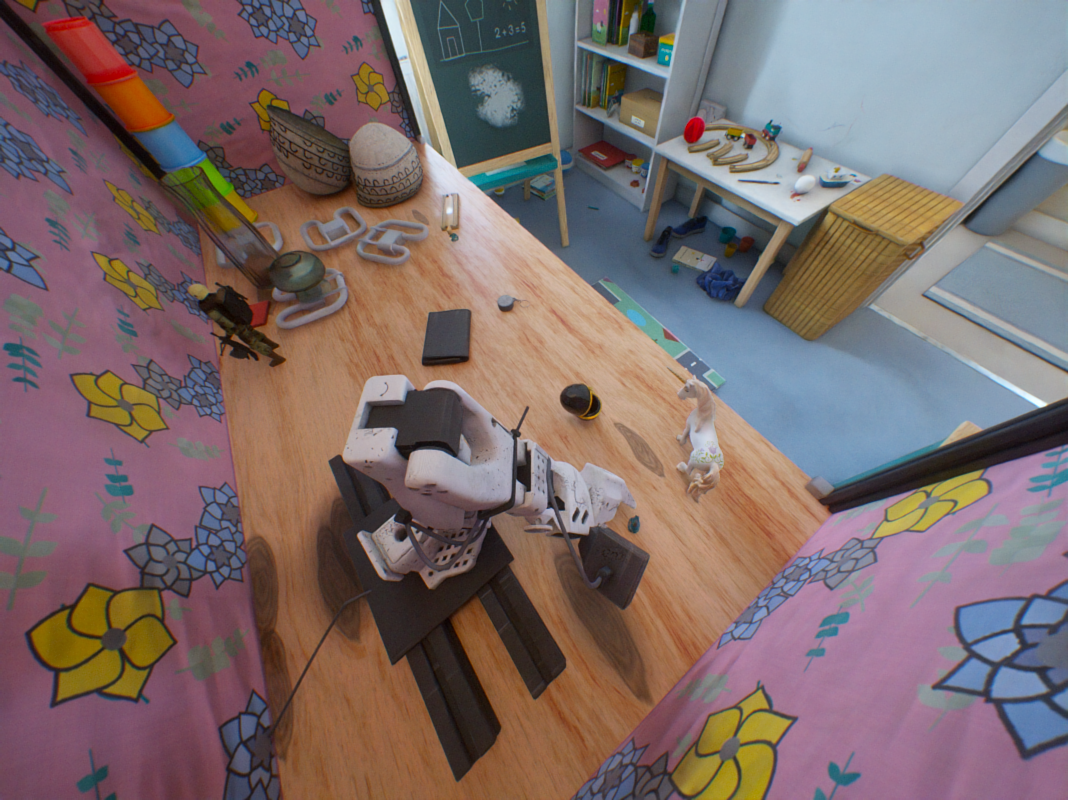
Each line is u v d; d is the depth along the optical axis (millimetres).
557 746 309
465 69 1279
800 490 418
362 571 355
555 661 311
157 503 344
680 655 339
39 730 200
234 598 366
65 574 249
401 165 768
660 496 423
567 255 1856
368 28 815
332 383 549
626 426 478
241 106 781
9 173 400
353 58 834
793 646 243
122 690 243
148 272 544
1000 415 1222
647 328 1527
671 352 1447
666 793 212
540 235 1969
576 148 2289
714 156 1410
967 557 195
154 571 306
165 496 357
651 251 1787
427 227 774
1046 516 180
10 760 186
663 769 234
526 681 304
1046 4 863
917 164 1179
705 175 1372
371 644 359
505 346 570
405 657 351
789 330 1487
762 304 1578
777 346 1444
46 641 222
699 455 380
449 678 309
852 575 264
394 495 197
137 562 298
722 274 1644
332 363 571
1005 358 1348
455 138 1395
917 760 129
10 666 203
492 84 1339
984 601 164
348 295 663
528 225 2030
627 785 248
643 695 325
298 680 324
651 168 1820
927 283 1590
